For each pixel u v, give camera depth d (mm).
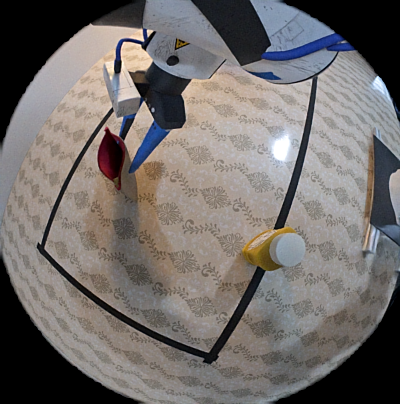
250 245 319
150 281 339
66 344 282
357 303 311
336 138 415
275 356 293
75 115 440
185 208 372
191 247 355
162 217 369
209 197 377
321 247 351
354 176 390
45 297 315
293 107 435
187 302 330
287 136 411
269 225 364
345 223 362
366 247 334
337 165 396
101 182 387
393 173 350
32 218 366
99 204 375
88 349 287
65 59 363
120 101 152
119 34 499
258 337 308
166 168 392
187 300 331
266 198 376
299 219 366
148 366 287
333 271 337
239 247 355
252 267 345
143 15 51
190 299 331
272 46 71
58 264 340
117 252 352
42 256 342
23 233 354
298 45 67
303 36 60
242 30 61
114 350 294
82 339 294
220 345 305
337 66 515
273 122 420
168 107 203
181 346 304
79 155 405
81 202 376
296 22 52
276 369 281
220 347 304
